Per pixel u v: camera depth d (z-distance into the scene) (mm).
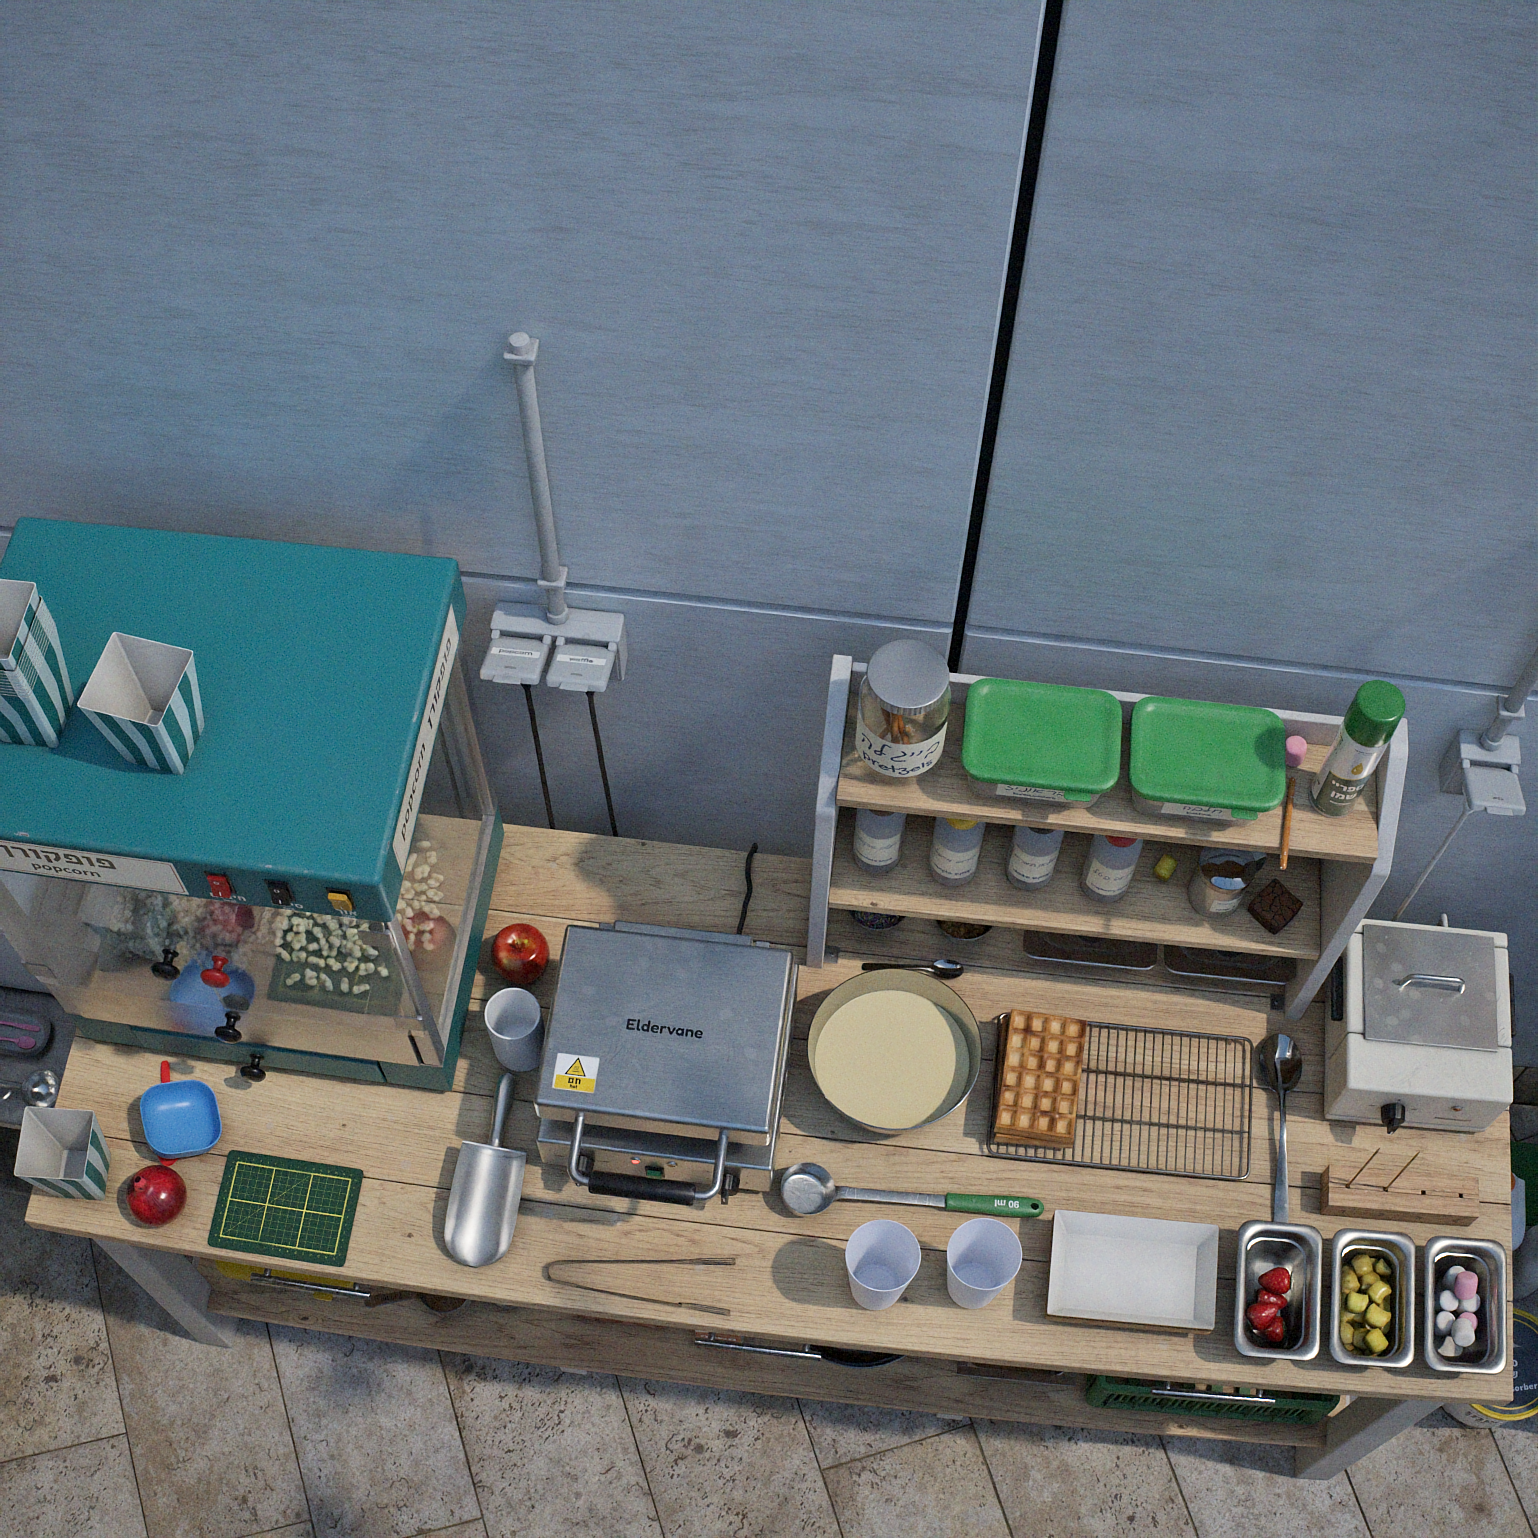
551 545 2288
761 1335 2466
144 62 1741
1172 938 2508
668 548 2310
